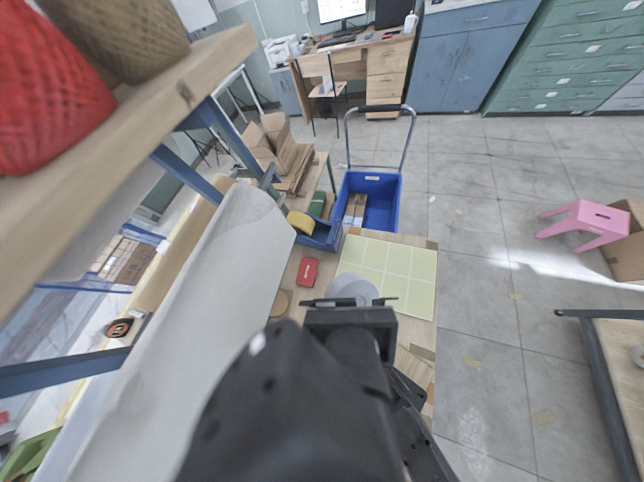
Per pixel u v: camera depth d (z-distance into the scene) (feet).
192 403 0.577
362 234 1.758
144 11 0.346
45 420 4.183
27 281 0.218
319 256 1.753
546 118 5.012
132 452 0.452
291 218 1.531
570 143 4.457
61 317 5.790
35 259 0.222
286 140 2.756
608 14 3.154
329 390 0.198
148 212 6.590
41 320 5.978
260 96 8.768
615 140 4.208
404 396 0.773
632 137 4.140
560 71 4.051
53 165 0.279
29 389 0.473
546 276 3.283
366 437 0.190
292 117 8.236
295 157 3.148
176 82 0.346
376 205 4.297
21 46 0.225
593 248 3.297
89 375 0.598
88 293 6.017
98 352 0.647
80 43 0.348
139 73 0.409
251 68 7.583
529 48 3.874
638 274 2.713
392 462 0.242
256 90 8.511
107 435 0.458
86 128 0.310
